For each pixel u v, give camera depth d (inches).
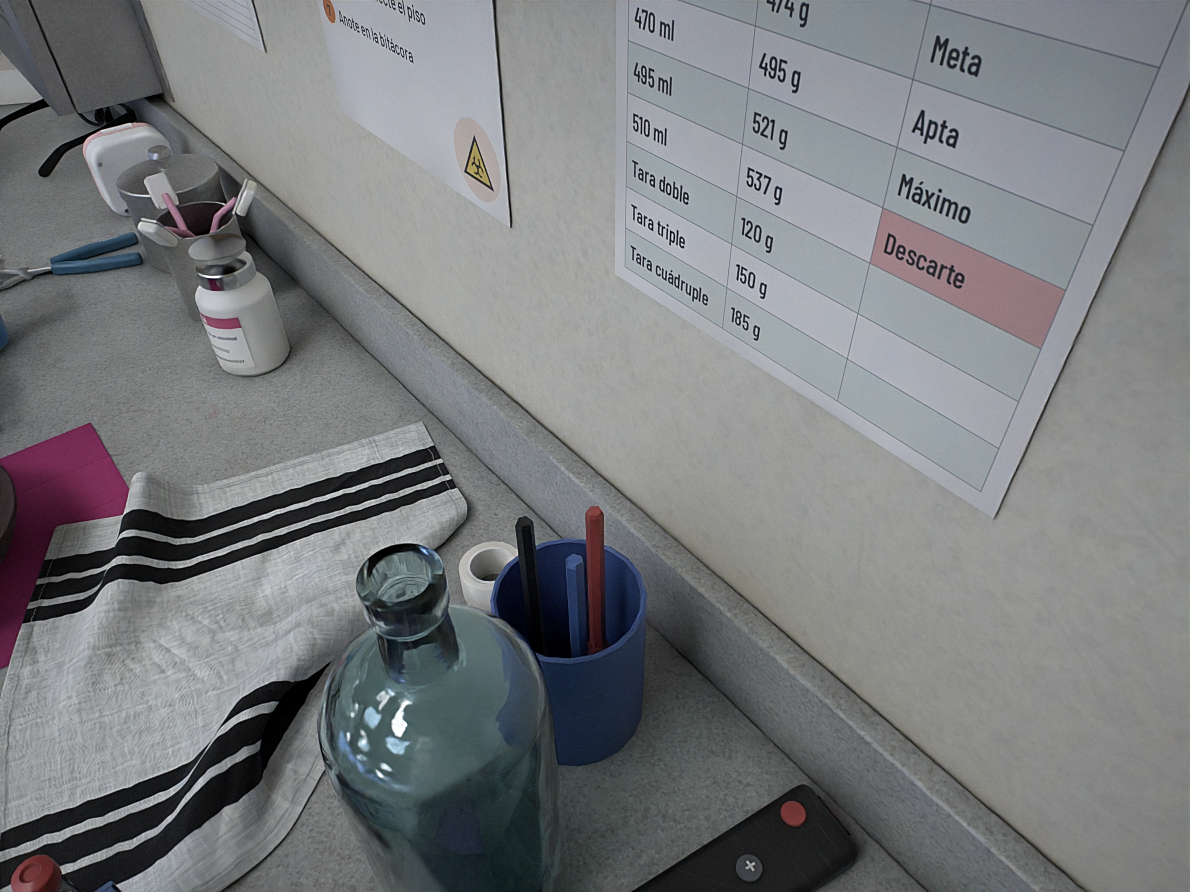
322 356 30.13
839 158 11.71
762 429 15.78
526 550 16.45
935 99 10.25
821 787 18.44
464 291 23.46
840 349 13.25
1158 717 11.70
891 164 11.11
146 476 23.81
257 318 28.08
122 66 38.38
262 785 18.35
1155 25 8.18
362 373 29.37
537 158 17.74
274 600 22.26
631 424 19.48
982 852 14.96
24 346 30.89
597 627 18.53
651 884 16.46
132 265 34.79
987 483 12.15
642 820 17.98
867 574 15.23
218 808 17.53
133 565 22.10
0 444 27.02
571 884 17.07
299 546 23.55
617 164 15.60
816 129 11.80
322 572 22.45
